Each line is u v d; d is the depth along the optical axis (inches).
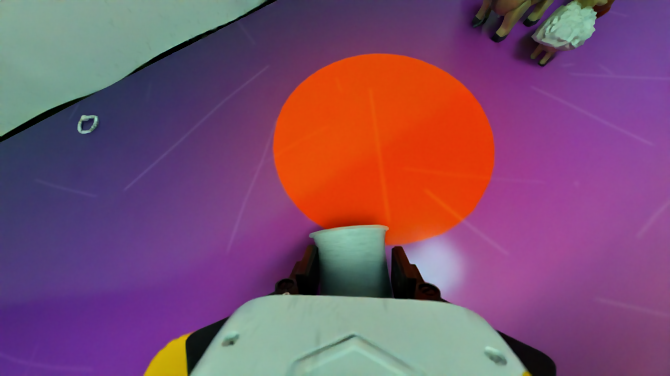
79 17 9.50
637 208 7.67
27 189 9.94
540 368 3.17
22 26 8.68
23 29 8.75
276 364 2.49
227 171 9.45
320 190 8.82
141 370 7.17
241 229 8.53
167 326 7.56
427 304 3.32
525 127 9.07
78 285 8.28
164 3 10.83
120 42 10.95
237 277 7.94
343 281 5.65
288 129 9.94
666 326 6.49
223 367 2.51
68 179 9.95
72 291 8.22
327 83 10.67
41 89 10.71
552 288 7.06
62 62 10.13
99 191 9.61
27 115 11.26
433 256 7.67
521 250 7.51
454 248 7.70
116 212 9.20
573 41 8.48
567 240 7.50
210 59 11.87
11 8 8.21
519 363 2.51
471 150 8.91
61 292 8.24
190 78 11.51
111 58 11.09
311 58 11.32
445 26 11.36
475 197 8.25
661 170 8.05
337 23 12.06
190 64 11.87
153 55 12.22
